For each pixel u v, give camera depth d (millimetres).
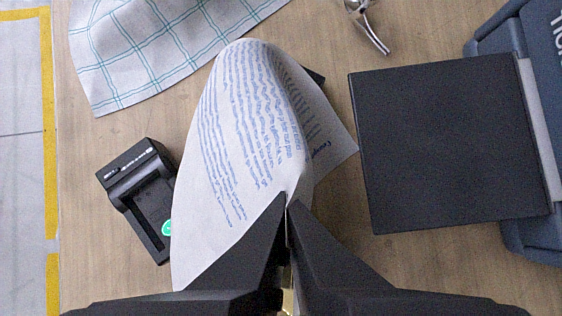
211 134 199
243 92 194
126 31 311
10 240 1202
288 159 135
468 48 301
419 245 295
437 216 233
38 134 1255
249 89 194
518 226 265
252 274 75
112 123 318
